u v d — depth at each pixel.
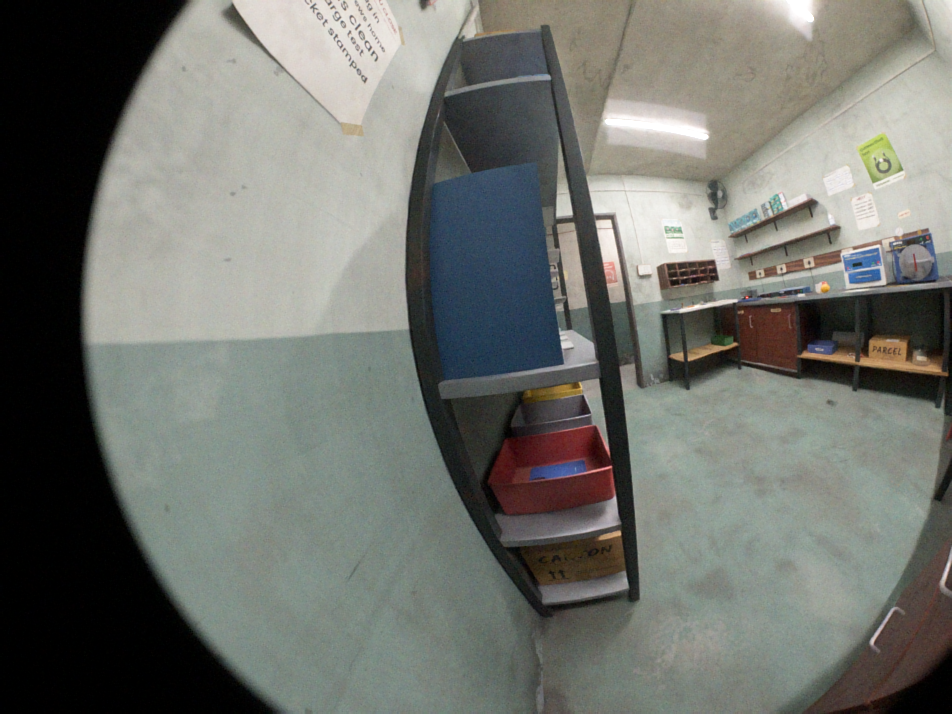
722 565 0.320
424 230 0.274
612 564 0.344
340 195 0.126
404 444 0.190
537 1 0.386
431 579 0.107
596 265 0.300
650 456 1.067
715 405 1.436
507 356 0.303
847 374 0.951
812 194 1.171
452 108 0.311
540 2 0.395
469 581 0.157
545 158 0.590
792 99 0.783
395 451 0.170
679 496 0.707
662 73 0.894
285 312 0.073
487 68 0.401
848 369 0.999
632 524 0.294
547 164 0.623
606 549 0.344
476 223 0.303
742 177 1.973
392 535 0.104
